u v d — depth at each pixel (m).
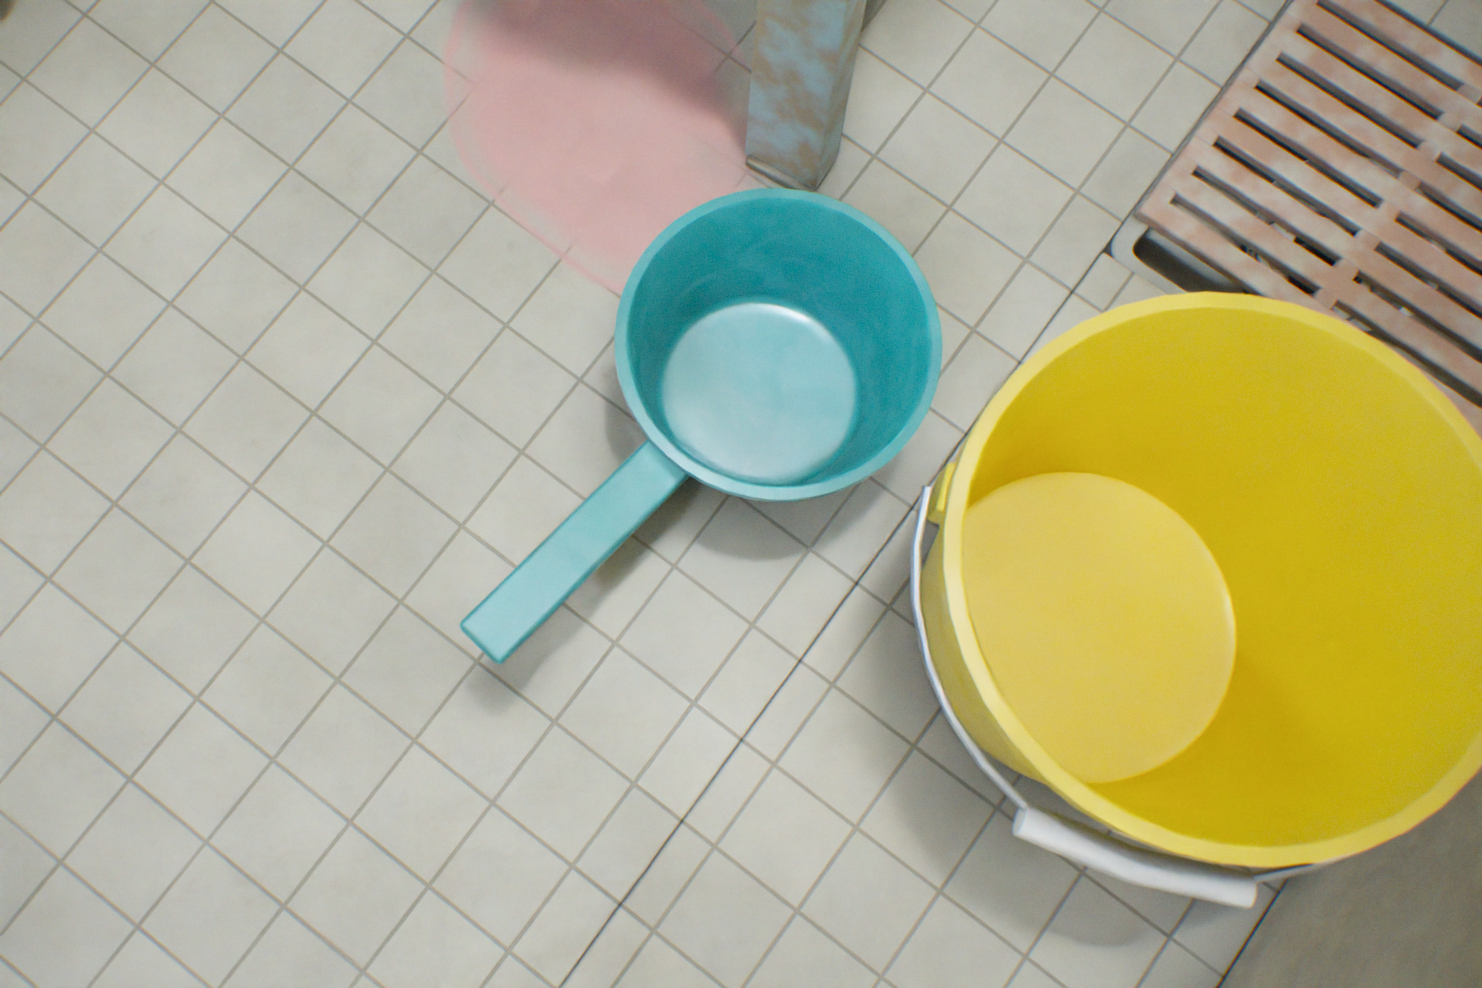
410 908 0.691
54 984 0.683
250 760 0.707
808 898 0.692
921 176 0.777
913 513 0.735
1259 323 0.566
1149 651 0.714
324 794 0.703
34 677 0.716
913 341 0.672
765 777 0.705
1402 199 0.775
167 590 0.726
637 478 0.646
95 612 0.723
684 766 0.706
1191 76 0.791
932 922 0.690
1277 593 0.682
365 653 0.719
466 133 0.783
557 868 0.695
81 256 0.766
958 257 0.767
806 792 0.704
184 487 0.738
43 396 0.749
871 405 0.722
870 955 0.686
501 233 0.770
